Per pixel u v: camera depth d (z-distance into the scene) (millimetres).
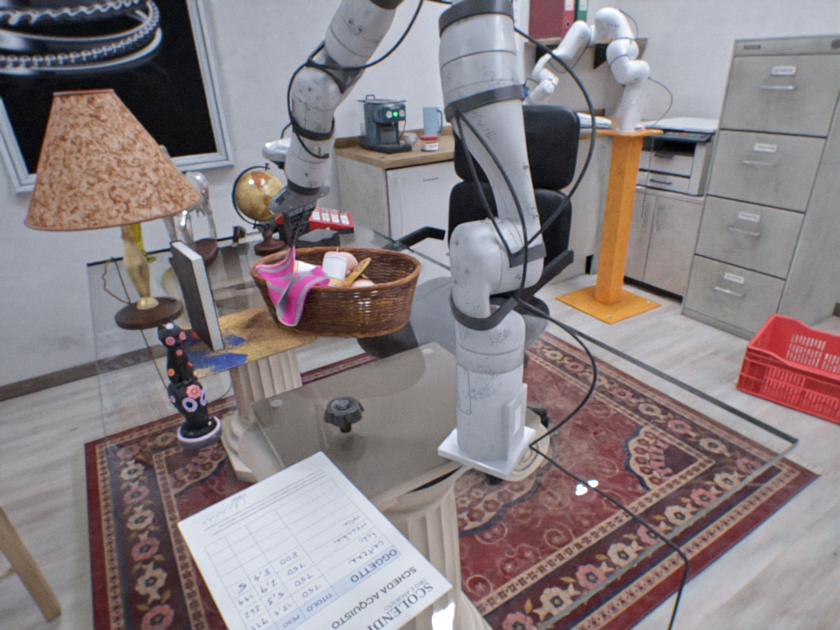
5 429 2135
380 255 1227
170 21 2148
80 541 1600
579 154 2925
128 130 1036
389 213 2435
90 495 1771
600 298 2973
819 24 2474
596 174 3056
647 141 2908
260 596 574
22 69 1959
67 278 2294
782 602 1336
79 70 2050
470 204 1922
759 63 2179
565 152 1677
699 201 2666
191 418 790
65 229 978
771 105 2183
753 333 2513
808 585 1376
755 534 1529
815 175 2116
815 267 2410
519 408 724
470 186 1912
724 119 2359
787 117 2145
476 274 605
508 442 717
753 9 2691
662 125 2785
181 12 2156
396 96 2795
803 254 2290
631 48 2415
